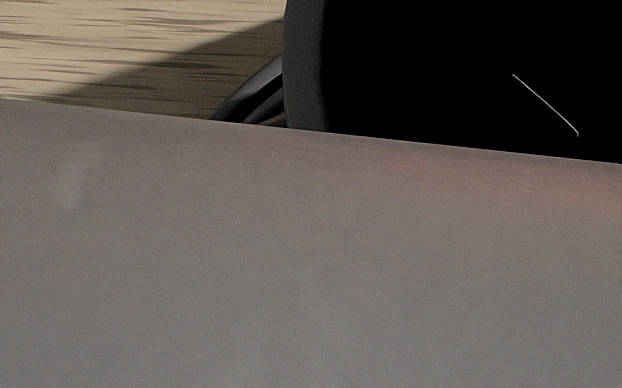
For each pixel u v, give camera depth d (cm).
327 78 8.8
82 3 26.6
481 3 13.1
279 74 19.5
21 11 27.0
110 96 26.8
